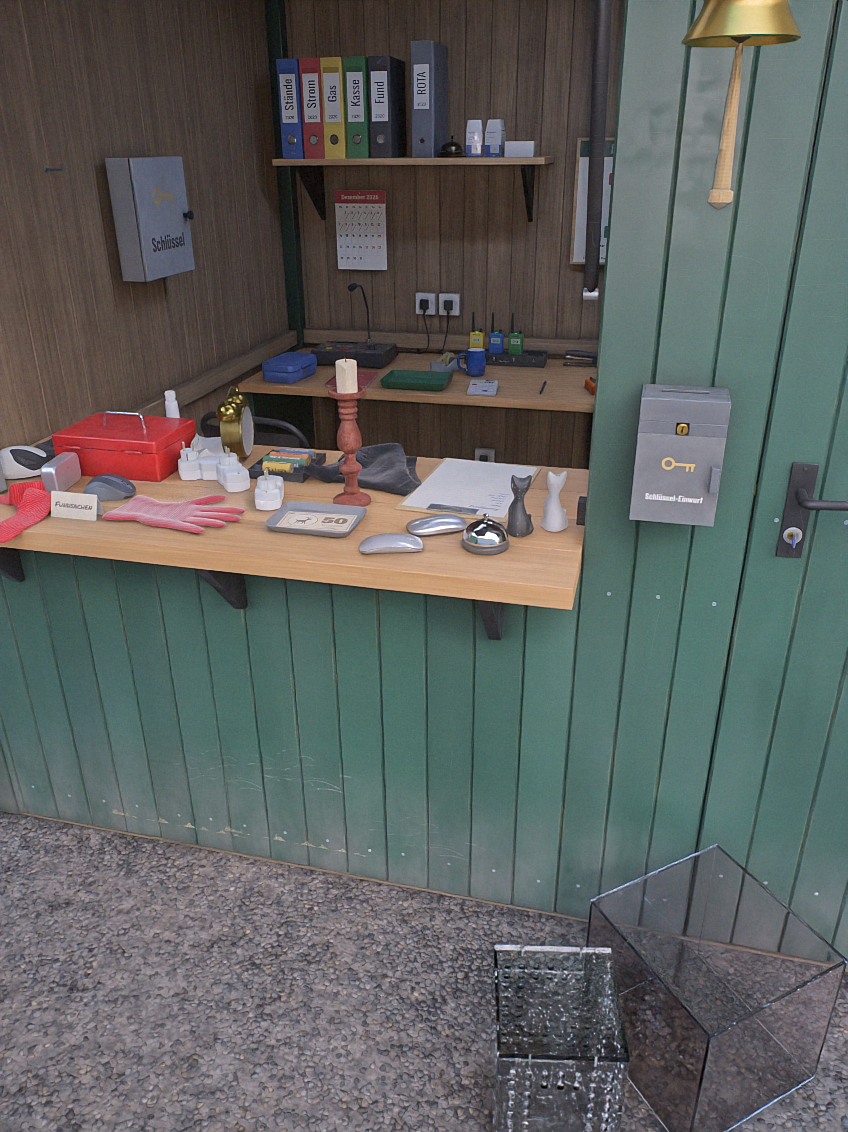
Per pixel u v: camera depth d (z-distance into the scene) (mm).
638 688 1644
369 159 3128
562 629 1631
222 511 1700
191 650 1877
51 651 1981
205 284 3023
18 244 2122
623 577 1556
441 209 3449
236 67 3084
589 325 3495
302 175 3282
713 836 1743
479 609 1657
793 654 1538
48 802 2204
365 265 3590
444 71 3155
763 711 1599
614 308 1368
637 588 1558
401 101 3207
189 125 2824
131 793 2115
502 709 1740
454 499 1758
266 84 3325
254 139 3273
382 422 3892
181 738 2000
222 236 3108
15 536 1637
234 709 1917
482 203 3402
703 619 1552
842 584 1463
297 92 3096
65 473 1823
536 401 2989
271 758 1952
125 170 2370
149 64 2574
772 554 1471
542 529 1629
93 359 2455
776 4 1020
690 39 1058
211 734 1966
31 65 2106
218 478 1859
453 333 3645
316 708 1859
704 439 1328
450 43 3198
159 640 1887
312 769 1936
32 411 2230
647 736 1683
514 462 3816
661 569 1532
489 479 1860
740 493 1442
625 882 1849
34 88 2126
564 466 3768
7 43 2024
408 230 3514
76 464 1869
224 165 3070
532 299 3507
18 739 2133
